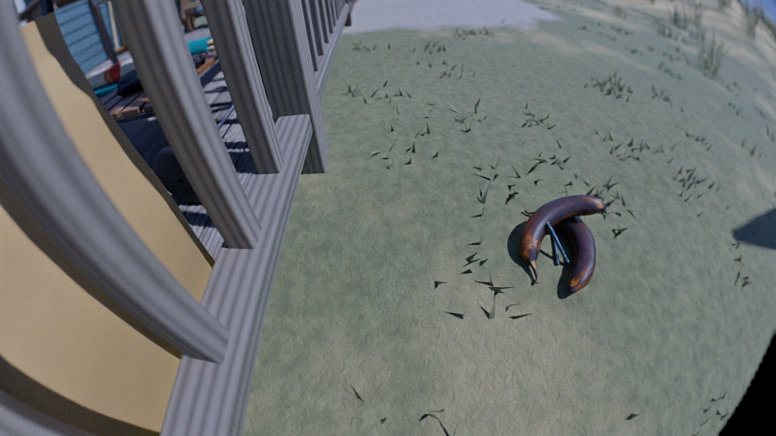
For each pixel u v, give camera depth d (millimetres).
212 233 511
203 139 224
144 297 142
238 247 306
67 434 62
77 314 156
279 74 483
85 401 129
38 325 120
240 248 307
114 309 189
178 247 287
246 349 227
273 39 445
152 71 183
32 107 82
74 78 203
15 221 128
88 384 139
